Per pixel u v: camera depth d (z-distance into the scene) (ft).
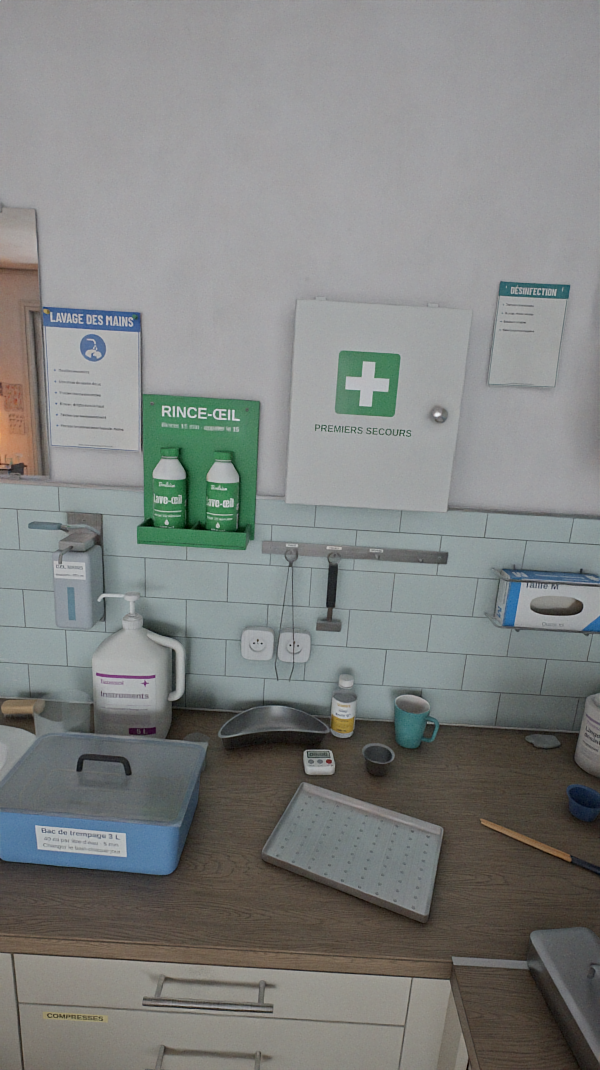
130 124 3.504
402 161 3.534
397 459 3.562
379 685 4.445
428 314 3.337
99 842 2.883
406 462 3.566
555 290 3.707
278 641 4.231
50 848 2.914
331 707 4.271
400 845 3.233
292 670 4.291
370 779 3.803
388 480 3.597
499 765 4.040
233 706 4.512
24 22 3.374
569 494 4.065
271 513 4.097
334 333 3.373
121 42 3.393
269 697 4.487
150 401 3.884
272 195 3.594
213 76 3.431
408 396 3.461
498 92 3.431
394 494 3.620
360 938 2.665
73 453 4.040
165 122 3.498
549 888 3.014
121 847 2.886
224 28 3.367
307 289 3.735
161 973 2.800
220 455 3.773
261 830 3.295
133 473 4.072
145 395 3.874
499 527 4.099
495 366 3.828
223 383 3.899
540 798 3.718
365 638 4.342
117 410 3.932
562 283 3.703
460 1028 2.623
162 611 4.308
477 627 4.305
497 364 3.826
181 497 3.852
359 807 3.513
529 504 4.088
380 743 4.216
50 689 4.497
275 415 3.950
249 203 3.608
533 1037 2.287
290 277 3.718
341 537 4.136
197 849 3.128
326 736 4.263
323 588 4.241
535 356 3.810
